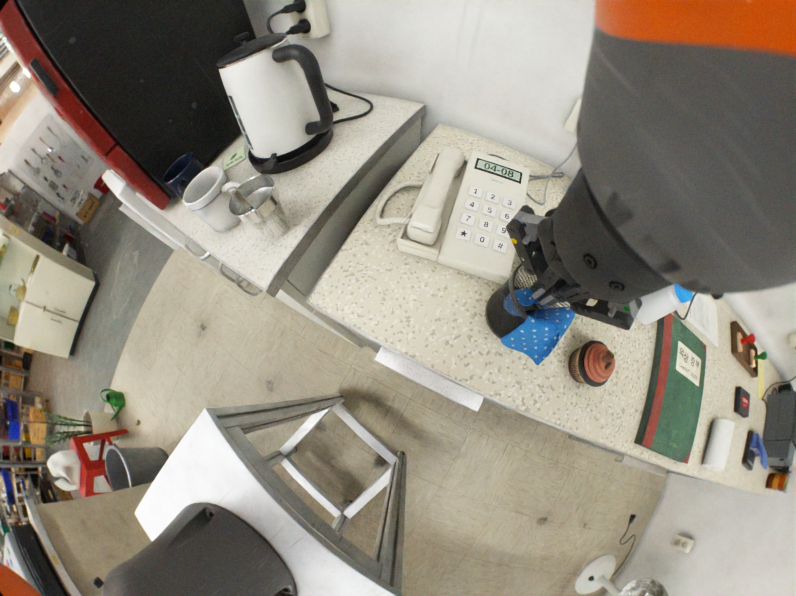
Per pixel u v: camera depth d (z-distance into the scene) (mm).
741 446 195
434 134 461
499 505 826
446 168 338
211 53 237
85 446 722
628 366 299
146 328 1088
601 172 53
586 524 741
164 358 1030
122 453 549
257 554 179
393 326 327
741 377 259
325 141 382
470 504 836
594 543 687
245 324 1104
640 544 600
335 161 380
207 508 206
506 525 788
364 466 901
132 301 1153
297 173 374
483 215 339
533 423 947
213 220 296
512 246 329
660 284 69
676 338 292
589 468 850
